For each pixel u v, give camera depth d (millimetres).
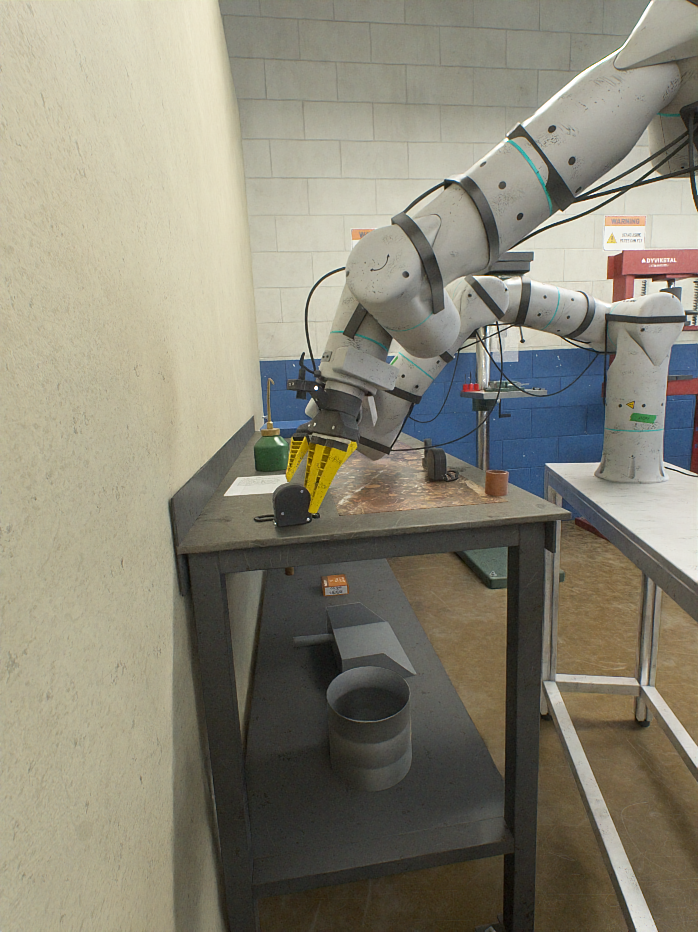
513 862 863
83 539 390
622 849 933
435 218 550
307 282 2856
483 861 1058
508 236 555
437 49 2738
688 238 3138
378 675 1107
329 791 965
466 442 3166
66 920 326
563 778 1261
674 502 932
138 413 551
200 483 839
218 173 1478
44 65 378
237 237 1984
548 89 2859
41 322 347
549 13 2788
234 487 1012
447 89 2782
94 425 427
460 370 3077
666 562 669
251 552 697
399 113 2768
